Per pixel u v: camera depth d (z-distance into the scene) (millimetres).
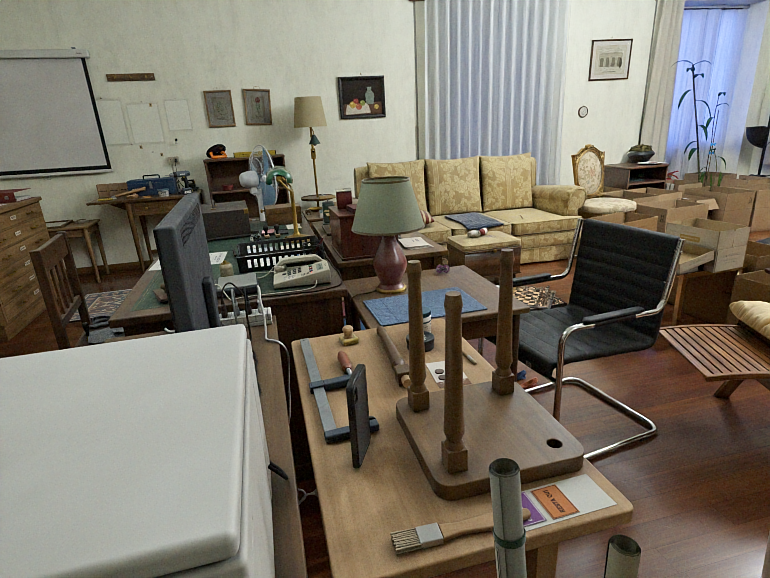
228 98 4661
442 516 727
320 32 4698
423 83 5089
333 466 846
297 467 1831
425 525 697
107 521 376
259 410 744
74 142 4430
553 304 3393
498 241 3707
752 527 1549
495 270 3757
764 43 5968
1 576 335
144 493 402
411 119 5172
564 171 5821
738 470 1789
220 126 4713
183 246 922
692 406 2179
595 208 4381
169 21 4367
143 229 4772
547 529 694
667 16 5419
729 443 1932
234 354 642
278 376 1164
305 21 4637
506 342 945
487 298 1701
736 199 4834
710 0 5626
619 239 1986
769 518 1579
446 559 657
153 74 4446
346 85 4889
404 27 4875
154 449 457
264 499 624
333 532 709
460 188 4603
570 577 1413
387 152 5216
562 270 4152
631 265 1937
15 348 3208
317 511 1703
